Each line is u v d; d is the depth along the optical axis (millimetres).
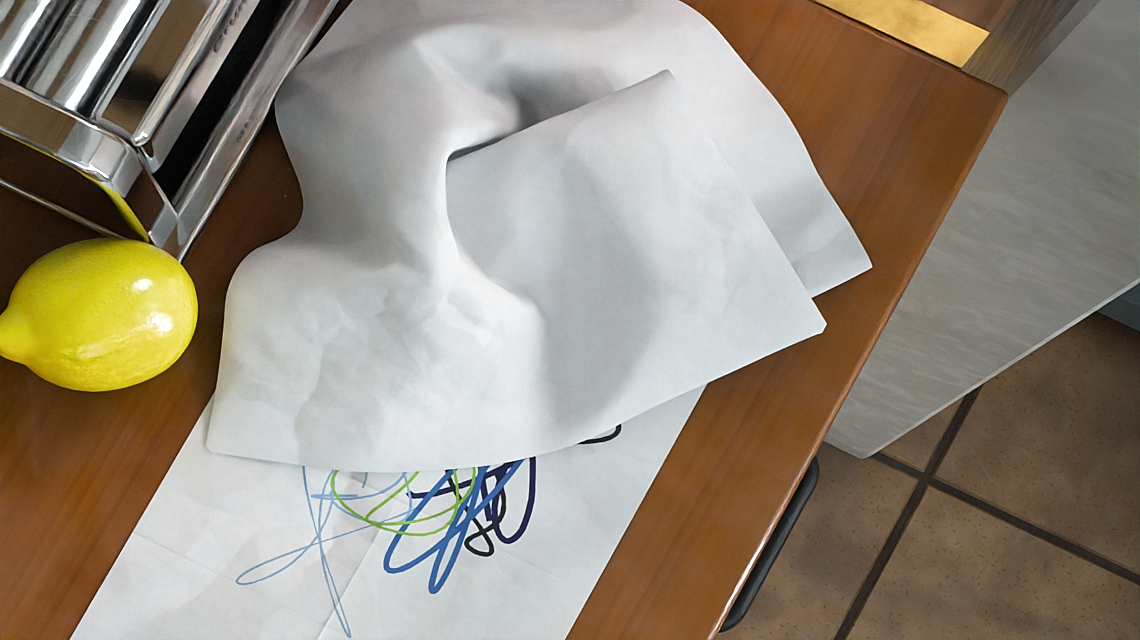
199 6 844
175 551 916
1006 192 1111
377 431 909
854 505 1804
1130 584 1795
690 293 887
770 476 920
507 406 917
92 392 926
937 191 936
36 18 843
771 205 934
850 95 942
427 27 898
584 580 914
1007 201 1122
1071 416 1813
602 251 898
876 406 1624
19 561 917
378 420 906
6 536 918
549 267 915
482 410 914
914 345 1434
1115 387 1817
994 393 1816
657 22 923
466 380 904
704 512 919
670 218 882
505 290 901
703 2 947
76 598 915
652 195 880
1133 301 1695
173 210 912
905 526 1803
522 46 897
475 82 906
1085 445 1810
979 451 1810
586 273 908
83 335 869
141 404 925
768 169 930
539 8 941
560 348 923
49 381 892
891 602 1794
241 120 927
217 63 879
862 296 930
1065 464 1808
